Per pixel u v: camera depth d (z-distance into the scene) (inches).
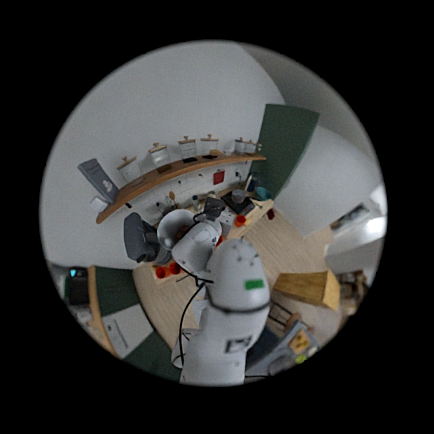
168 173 12.52
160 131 9.57
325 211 27.37
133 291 23.65
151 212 23.23
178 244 5.03
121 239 19.20
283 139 16.33
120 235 18.11
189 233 6.16
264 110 12.51
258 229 64.76
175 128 10.83
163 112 6.50
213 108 9.89
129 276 29.68
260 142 25.35
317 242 47.36
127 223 11.97
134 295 21.87
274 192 34.37
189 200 31.70
